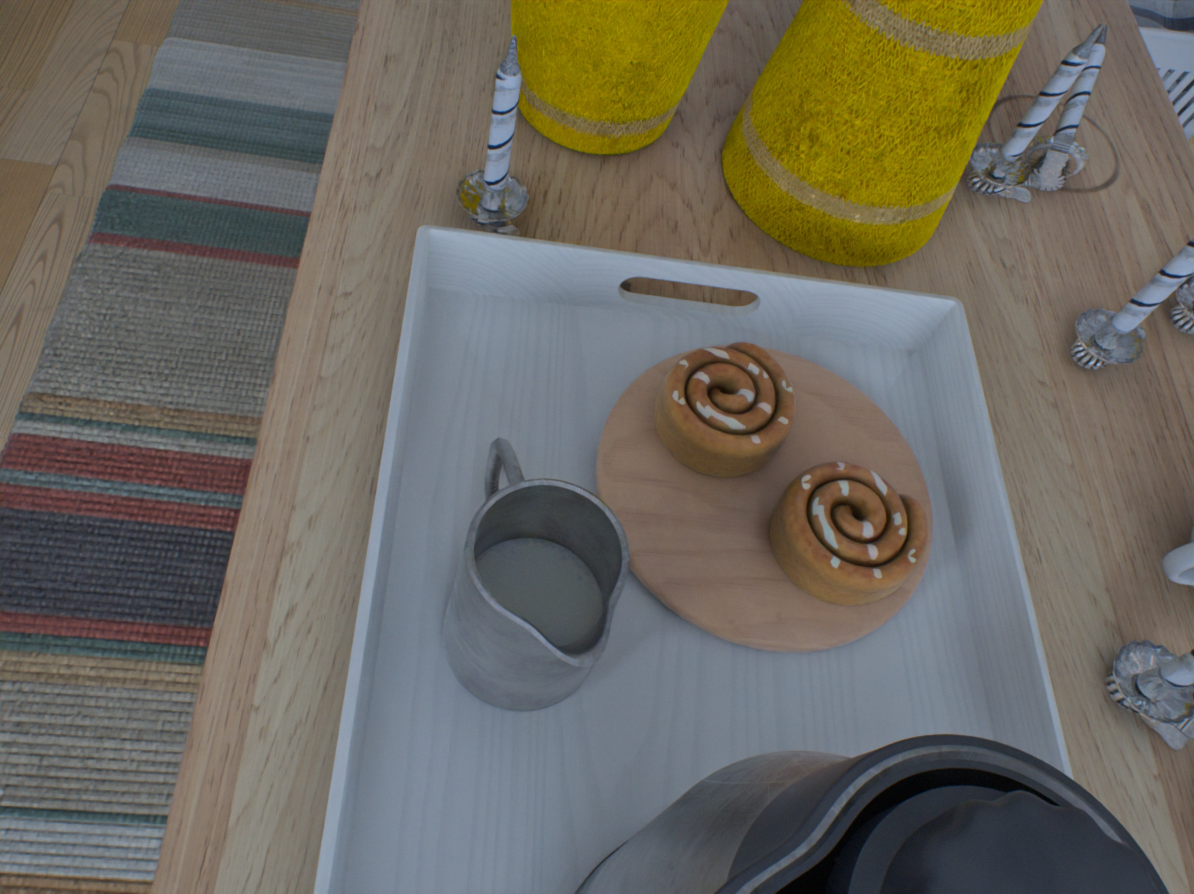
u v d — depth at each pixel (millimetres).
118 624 890
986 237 646
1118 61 781
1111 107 746
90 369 1023
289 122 1255
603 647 349
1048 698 422
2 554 906
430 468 481
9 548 911
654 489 481
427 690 424
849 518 451
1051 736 415
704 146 647
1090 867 185
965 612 487
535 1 542
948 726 454
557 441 501
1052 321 615
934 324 553
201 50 1299
